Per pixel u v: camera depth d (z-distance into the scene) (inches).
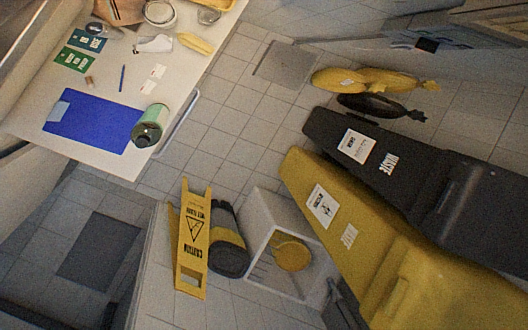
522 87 34.62
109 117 22.60
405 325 21.92
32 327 49.63
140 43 23.14
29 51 20.09
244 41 58.91
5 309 51.80
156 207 53.00
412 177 28.57
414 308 22.04
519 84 34.56
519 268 21.96
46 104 22.85
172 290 36.07
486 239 22.04
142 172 56.04
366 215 30.86
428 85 42.52
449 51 31.90
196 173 55.98
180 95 22.89
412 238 26.16
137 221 55.01
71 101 22.75
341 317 37.97
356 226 31.20
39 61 22.38
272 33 59.08
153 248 41.92
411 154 30.21
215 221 48.28
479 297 21.74
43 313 53.25
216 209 52.07
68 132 22.48
